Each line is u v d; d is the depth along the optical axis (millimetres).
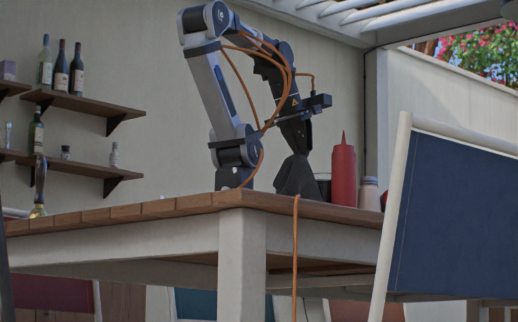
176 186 5433
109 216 1901
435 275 1669
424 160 1626
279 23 6189
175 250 1837
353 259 1912
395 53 7035
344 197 2115
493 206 1774
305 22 6168
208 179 5608
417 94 7170
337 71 6541
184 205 1749
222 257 1720
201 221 1798
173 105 5485
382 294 1567
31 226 2089
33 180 4747
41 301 2743
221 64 5786
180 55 5564
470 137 1695
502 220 1798
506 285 1824
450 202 1683
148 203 1820
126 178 5049
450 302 7174
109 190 5038
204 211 1775
